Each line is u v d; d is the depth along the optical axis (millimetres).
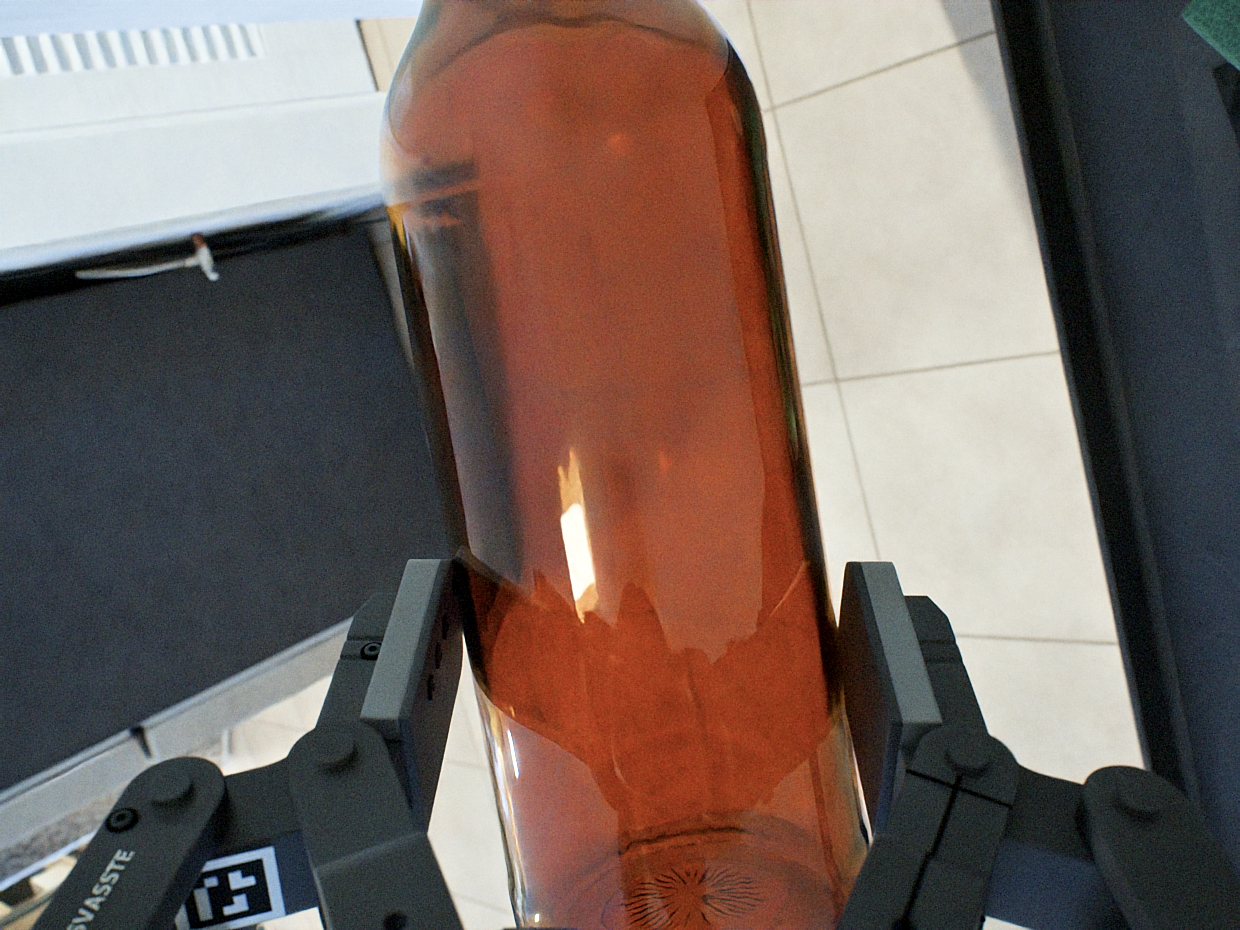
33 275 1851
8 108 1581
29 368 1696
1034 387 1387
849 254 1501
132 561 1784
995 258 1370
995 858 125
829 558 1676
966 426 1463
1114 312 459
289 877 139
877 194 1448
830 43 1428
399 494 2145
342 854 126
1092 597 1419
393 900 115
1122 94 432
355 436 2086
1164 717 489
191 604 1846
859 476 1597
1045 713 1513
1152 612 484
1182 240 434
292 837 136
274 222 2063
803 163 1505
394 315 2205
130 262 2069
